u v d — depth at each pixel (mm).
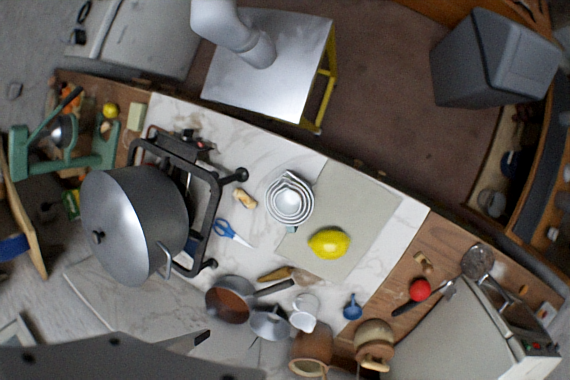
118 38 769
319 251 497
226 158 581
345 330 613
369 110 1229
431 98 1097
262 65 568
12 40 338
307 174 535
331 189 526
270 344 617
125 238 353
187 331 547
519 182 829
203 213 642
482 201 989
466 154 1104
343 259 557
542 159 517
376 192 497
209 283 706
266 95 615
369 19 1069
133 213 337
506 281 429
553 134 467
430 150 1176
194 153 493
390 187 490
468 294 393
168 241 418
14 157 315
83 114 730
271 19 550
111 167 699
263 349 589
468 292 397
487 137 1026
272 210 508
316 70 567
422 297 458
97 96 680
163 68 1203
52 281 425
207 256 677
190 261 705
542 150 518
